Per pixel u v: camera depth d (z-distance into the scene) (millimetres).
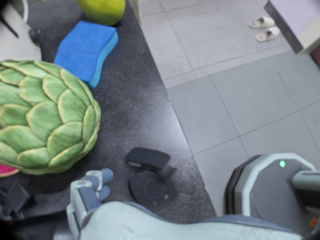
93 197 88
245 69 1257
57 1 303
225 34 1338
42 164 121
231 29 1357
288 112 1182
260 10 1448
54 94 119
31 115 104
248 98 1192
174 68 1225
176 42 1288
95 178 120
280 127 1147
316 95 1238
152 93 259
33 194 210
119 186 221
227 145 1093
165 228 59
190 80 1206
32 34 224
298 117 1176
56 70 129
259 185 799
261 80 1240
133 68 269
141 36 286
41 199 209
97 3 230
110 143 235
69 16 293
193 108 1149
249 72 1252
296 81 1259
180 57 1253
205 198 222
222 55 1279
